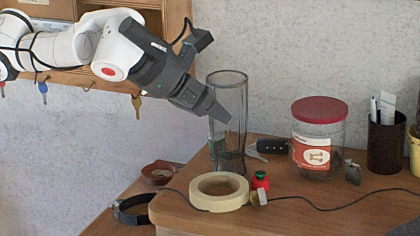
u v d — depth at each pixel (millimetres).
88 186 2069
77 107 1979
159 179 1807
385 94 1576
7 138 2122
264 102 1757
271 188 1573
